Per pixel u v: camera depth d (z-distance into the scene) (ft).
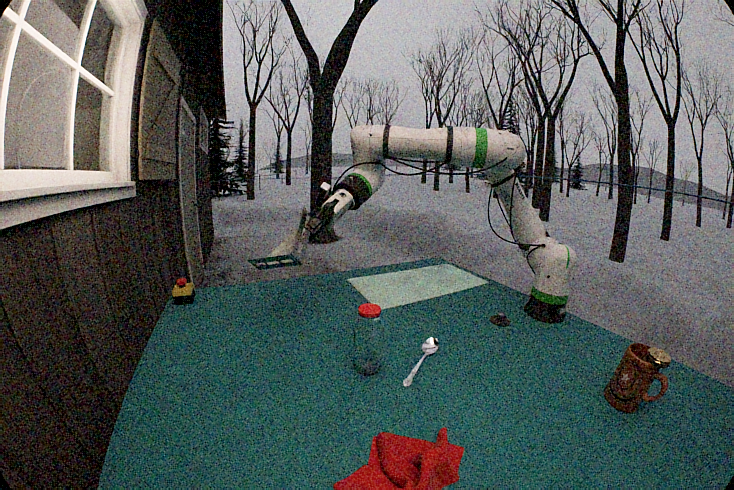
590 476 0.691
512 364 1.719
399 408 1.385
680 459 0.467
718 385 0.713
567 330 2.087
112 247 2.387
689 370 1.042
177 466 0.785
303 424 1.231
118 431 0.823
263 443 1.063
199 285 8.797
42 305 0.977
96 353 1.605
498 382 1.547
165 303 4.409
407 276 3.577
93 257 1.895
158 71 3.073
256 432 1.125
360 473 0.898
